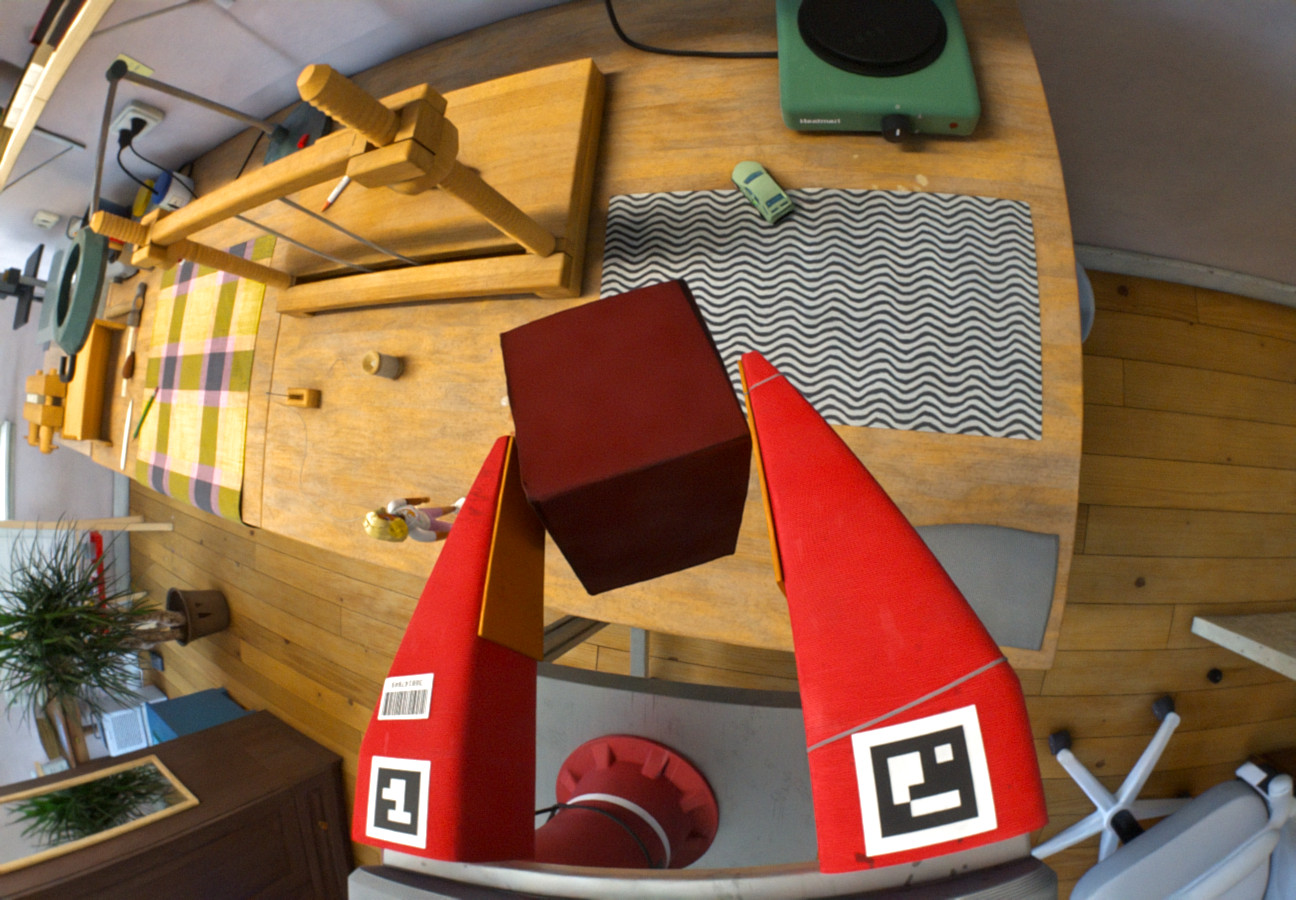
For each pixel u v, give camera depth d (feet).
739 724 1.795
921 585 0.247
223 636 6.598
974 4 1.295
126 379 2.863
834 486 0.305
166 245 1.374
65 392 3.106
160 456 2.620
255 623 6.275
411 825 0.276
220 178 2.646
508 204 1.314
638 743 1.879
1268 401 2.685
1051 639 1.166
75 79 1.635
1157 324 3.159
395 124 0.902
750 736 1.778
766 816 1.726
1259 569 2.627
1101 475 3.308
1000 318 1.274
